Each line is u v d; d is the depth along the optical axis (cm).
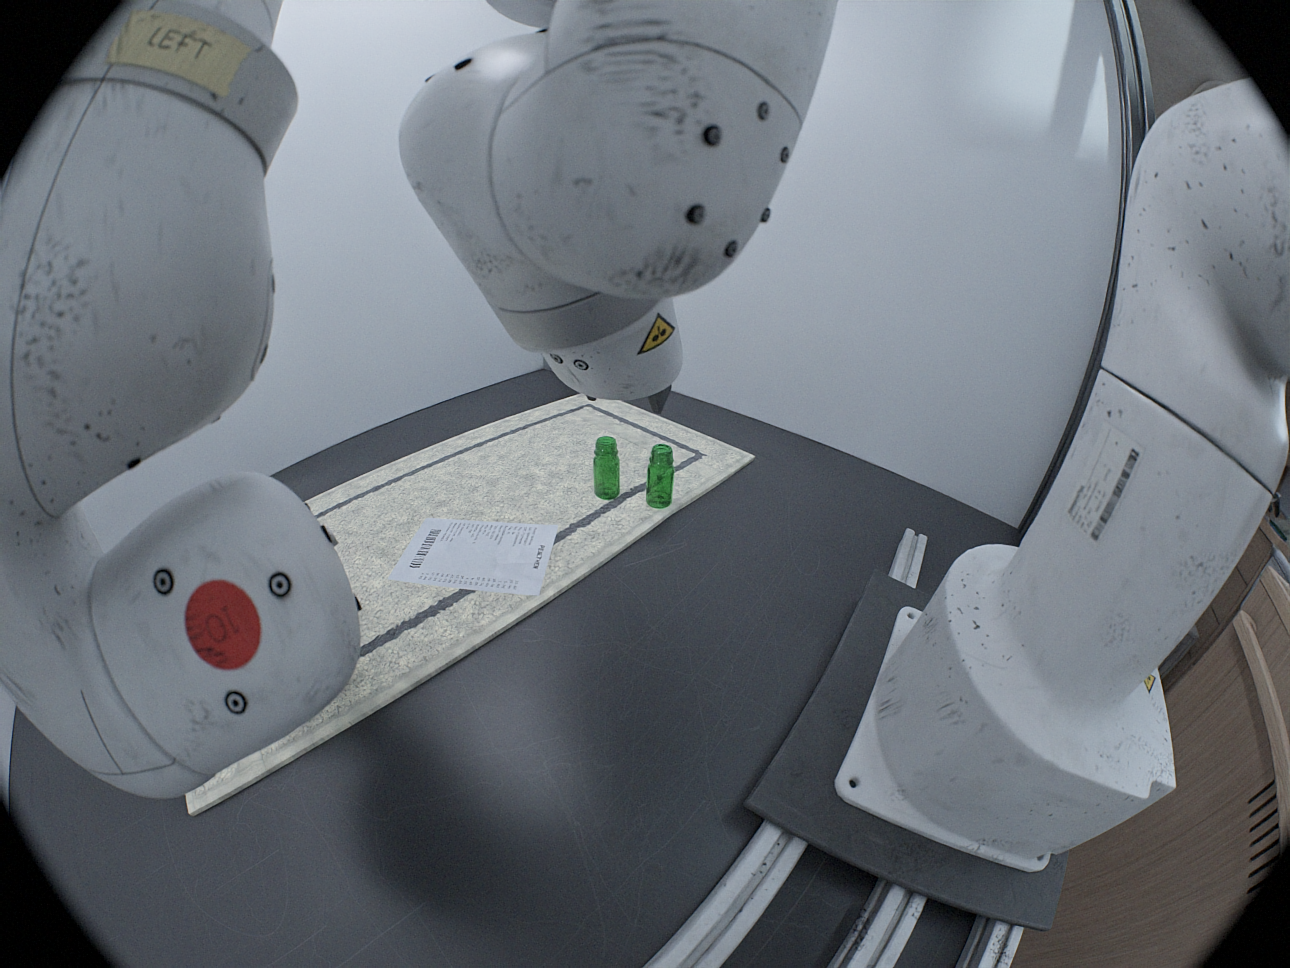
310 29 12.7
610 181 6.2
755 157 6.7
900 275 32.3
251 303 5.5
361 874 9.6
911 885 9.0
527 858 12.4
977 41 13.6
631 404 52.6
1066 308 22.3
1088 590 7.3
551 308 12.8
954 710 10.3
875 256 33.0
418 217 37.8
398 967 6.4
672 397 55.3
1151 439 5.2
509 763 16.2
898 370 36.8
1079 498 8.0
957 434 35.0
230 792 9.6
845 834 11.6
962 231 26.2
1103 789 5.2
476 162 6.9
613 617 24.5
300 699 6.8
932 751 11.0
